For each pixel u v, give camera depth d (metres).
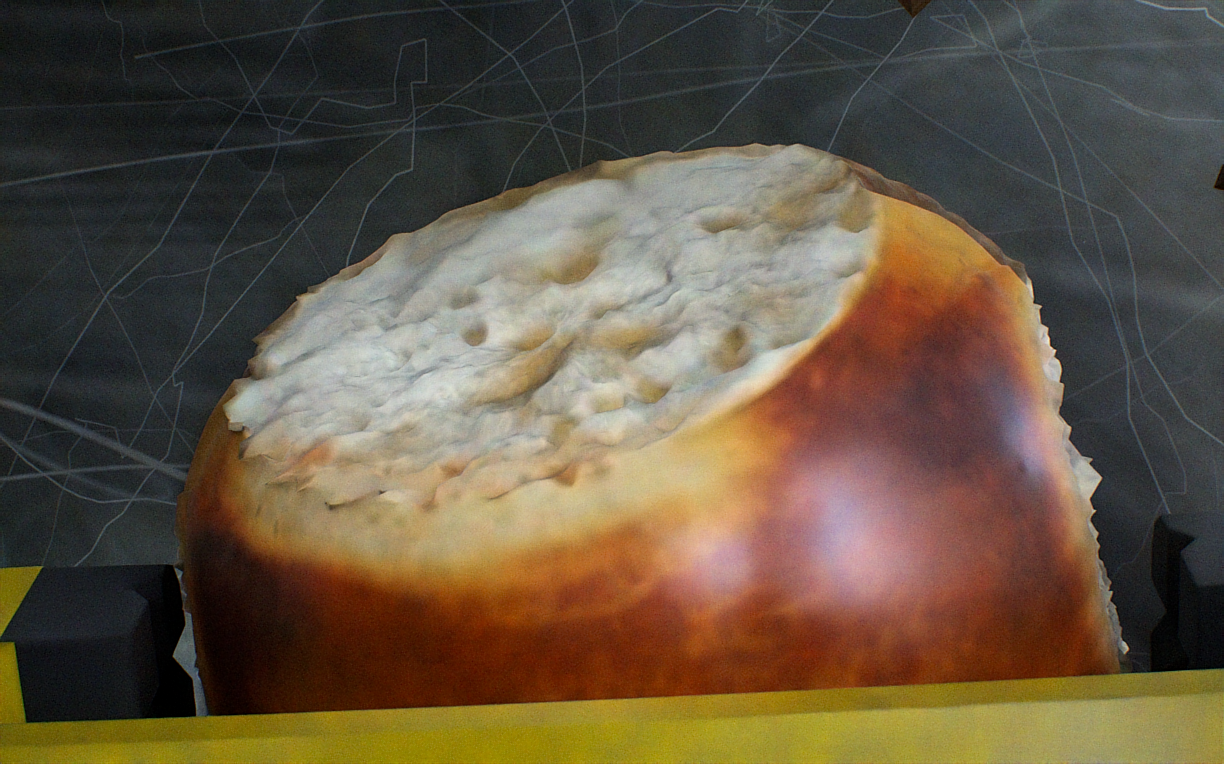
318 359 0.184
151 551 0.300
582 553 0.161
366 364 0.182
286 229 0.291
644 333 0.175
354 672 0.167
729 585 0.160
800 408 0.164
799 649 0.160
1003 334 0.173
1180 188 0.252
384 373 0.180
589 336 0.176
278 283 0.292
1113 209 0.255
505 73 0.280
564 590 0.161
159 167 0.297
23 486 0.307
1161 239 0.253
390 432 0.174
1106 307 0.256
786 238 0.177
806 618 0.161
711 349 0.169
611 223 0.187
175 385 0.298
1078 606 0.171
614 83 0.275
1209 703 0.132
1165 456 0.255
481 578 0.163
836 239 0.174
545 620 0.161
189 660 0.299
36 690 0.175
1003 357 0.172
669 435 0.163
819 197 0.179
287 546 0.172
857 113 0.265
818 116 0.266
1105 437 0.257
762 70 0.268
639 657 0.160
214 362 0.296
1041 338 0.177
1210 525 0.181
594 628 0.161
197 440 0.297
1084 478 0.174
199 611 0.183
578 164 0.277
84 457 0.303
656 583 0.160
